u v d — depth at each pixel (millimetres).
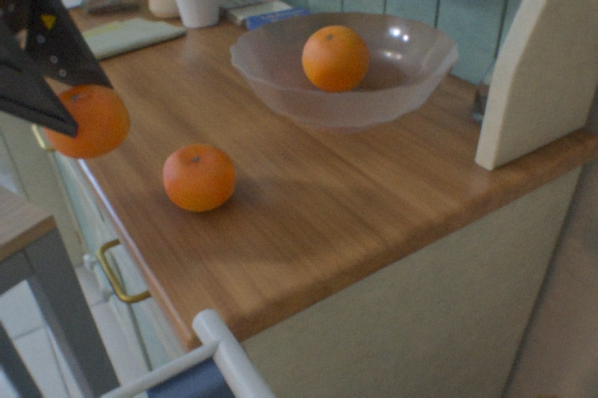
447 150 526
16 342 1447
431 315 548
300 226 435
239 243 420
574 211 629
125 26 866
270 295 373
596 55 497
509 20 575
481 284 579
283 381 451
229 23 875
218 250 414
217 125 585
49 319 575
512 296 649
